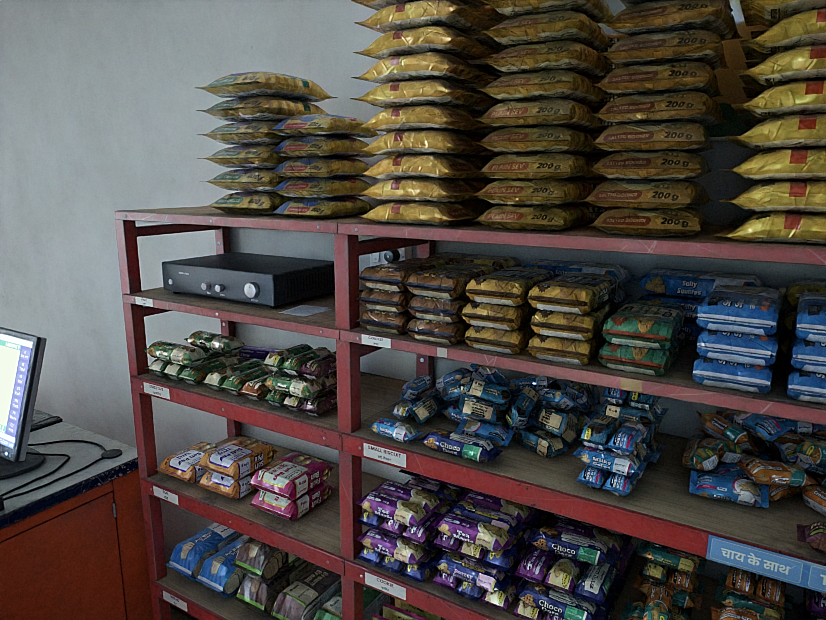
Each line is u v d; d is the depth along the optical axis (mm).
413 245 1528
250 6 1797
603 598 1148
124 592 1945
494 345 1150
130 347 1766
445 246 1602
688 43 923
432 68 1114
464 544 1297
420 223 1203
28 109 2489
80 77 2274
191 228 1880
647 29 964
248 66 1842
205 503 1702
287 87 1459
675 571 1230
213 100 1942
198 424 2278
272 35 1774
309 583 1741
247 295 1531
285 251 1898
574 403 1296
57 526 1730
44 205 2553
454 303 1184
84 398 2661
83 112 2303
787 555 947
